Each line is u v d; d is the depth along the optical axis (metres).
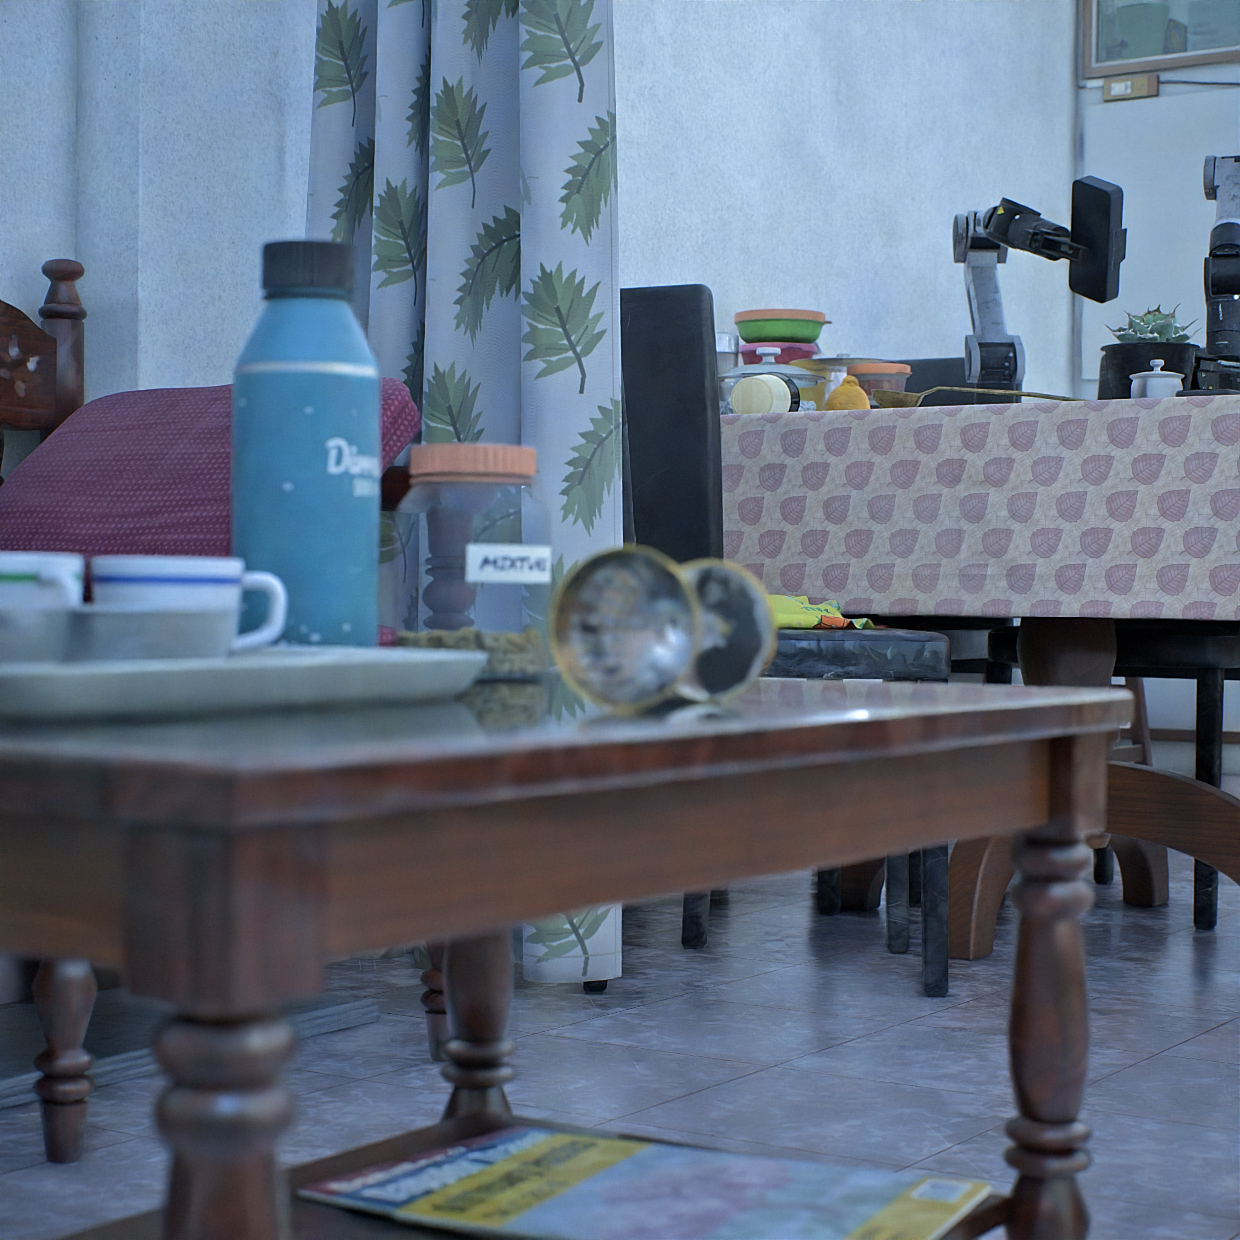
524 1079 2.347
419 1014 2.703
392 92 2.763
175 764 0.718
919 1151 2.059
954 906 3.166
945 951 2.852
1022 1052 1.316
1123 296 5.388
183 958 0.732
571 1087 2.311
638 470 3.276
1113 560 2.948
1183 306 5.304
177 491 2.423
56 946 0.785
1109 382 3.319
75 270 2.737
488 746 0.814
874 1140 2.099
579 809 0.909
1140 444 2.927
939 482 3.081
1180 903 3.773
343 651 1.110
